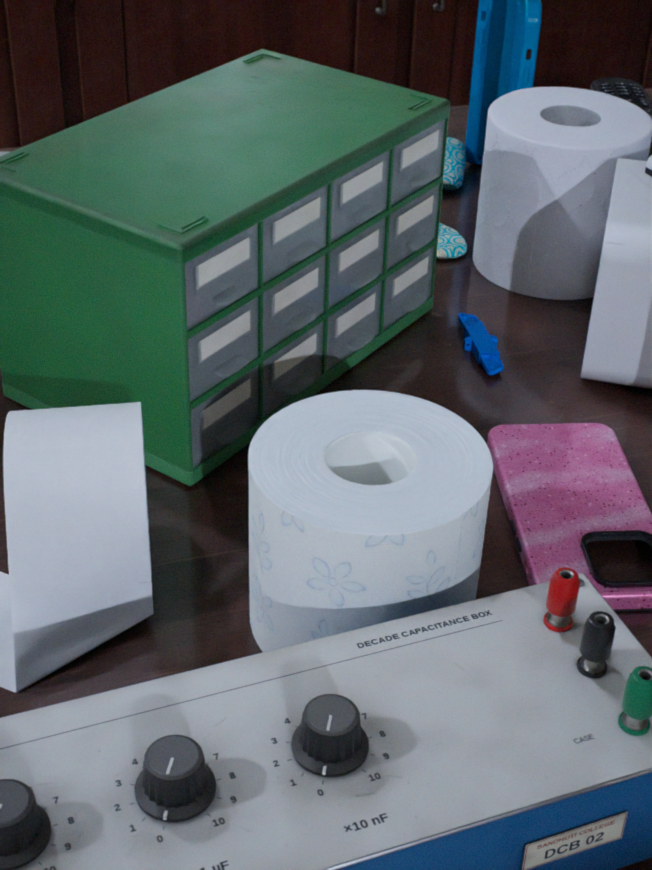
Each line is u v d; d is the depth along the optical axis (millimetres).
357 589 558
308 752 473
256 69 841
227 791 466
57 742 483
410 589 562
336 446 599
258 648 620
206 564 669
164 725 491
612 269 761
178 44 2306
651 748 489
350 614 567
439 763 480
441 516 553
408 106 795
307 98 801
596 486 715
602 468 729
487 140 897
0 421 769
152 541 683
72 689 595
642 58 2627
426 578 562
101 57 2277
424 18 2425
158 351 680
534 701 507
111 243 662
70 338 721
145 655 614
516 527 687
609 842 501
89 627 609
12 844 433
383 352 847
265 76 831
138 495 601
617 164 830
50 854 442
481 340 846
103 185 687
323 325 781
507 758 483
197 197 679
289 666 518
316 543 550
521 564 676
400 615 569
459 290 919
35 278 714
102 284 682
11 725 489
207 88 810
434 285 924
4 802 436
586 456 738
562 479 719
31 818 437
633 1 2542
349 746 471
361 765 478
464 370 831
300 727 487
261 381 741
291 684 510
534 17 933
